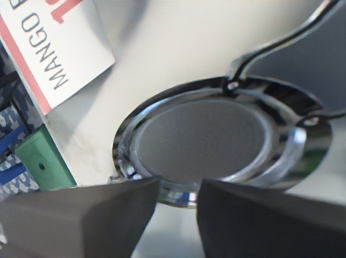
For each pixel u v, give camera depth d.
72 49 0.112
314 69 0.082
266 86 0.081
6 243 0.060
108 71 0.126
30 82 0.109
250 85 0.084
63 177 0.736
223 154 0.113
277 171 0.098
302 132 0.084
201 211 0.073
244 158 0.109
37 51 0.108
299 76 0.084
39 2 0.104
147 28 0.103
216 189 0.062
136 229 0.071
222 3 0.085
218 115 0.104
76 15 0.110
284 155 0.095
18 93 1.247
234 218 0.050
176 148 0.126
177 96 0.102
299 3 0.076
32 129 1.383
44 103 0.113
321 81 0.082
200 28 0.092
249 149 0.105
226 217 0.054
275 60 0.085
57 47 0.110
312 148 0.085
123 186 0.061
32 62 0.108
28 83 0.109
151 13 0.099
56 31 0.109
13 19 0.102
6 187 2.697
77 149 0.190
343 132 0.087
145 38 0.105
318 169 0.097
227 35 0.088
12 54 0.105
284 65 0.085
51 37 0.108
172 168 0.136
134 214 0.064
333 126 0.087
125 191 0.053
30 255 0.053
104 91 0.136
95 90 0.140
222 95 0.095
